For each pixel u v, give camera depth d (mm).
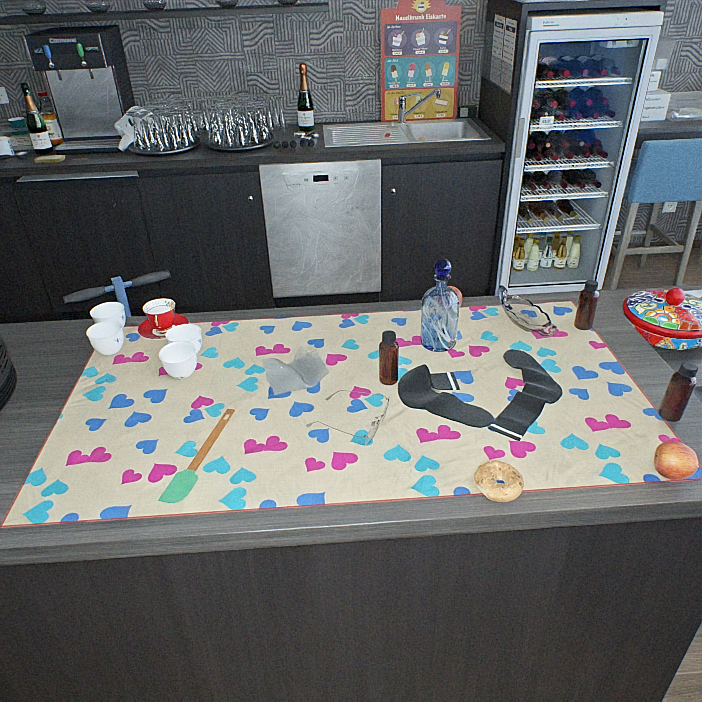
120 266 3170
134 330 1601
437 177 3011
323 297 3437
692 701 1613
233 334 1568
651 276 3662
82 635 1197
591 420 1241
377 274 3285
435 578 1165
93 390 1383
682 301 1670
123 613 1166
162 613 1174
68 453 1208
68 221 3021
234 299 3318
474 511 1052
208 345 1528
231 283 3264
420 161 3010
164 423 1277
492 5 3038
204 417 1289
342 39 3184
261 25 3126
